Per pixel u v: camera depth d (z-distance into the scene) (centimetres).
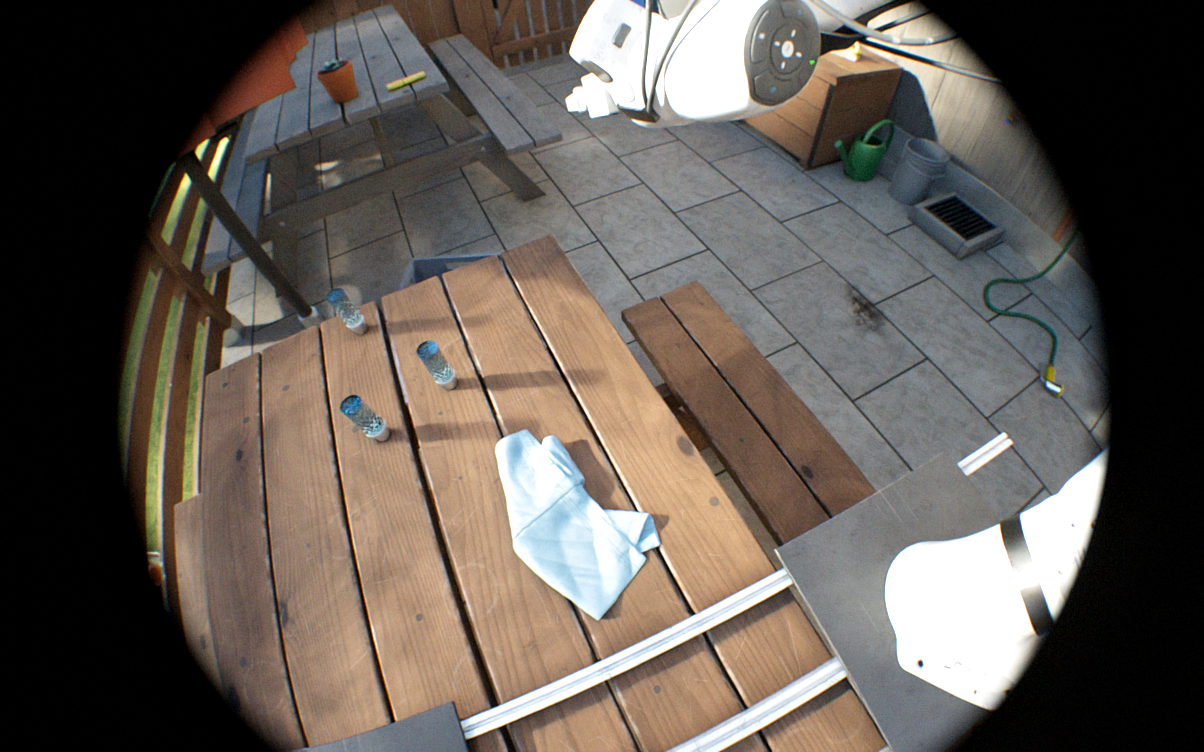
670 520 55.5
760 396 100.3
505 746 43.1
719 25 25.9
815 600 47.0
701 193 215.1
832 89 184.0
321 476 61.1
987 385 147.8
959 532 49.6
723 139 243.5
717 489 57.4
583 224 206.0
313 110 135.4
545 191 222.5
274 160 149.2
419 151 254.6
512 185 208.1
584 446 61.7
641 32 34.1
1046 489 125.3
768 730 42.5
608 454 61.2
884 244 190.1
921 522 50.7
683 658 47.0
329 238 214.2
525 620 50.0
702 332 111.2
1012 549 29.7
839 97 189.1
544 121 177.0
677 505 56.5
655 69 31.3
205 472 62.0
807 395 149.8
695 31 27.6
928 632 39.4
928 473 54.0
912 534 50.0
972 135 180.5
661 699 44.9
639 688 45.6
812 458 91.5
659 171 227.4
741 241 194.1
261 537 56.2
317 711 44.5
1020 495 125.3
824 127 200.8
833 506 85.7
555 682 44.6
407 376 70.0
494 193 224.5
